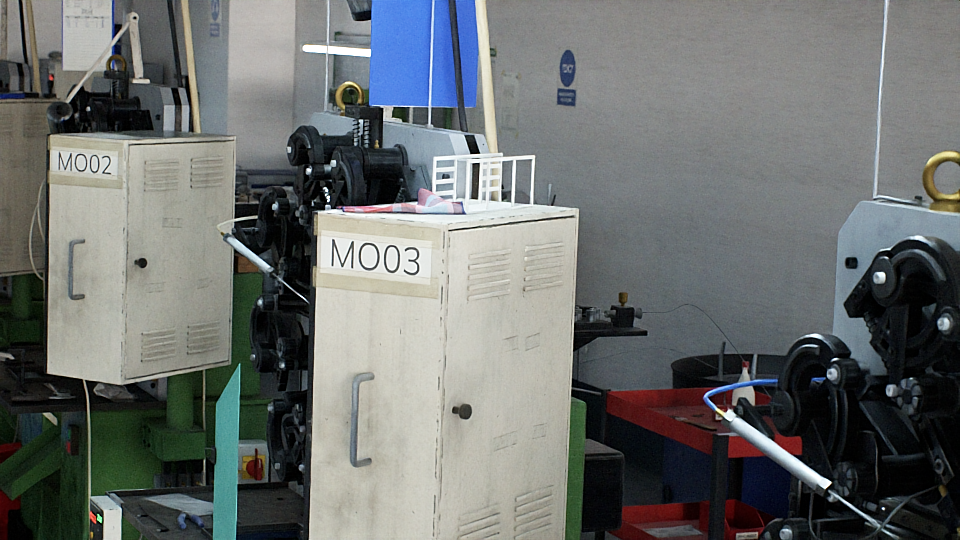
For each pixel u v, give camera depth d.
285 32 13.159
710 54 8.468
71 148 5.329
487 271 3.493
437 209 3.514
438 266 3.384
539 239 3.630
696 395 6.038
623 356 9.189
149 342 5.382
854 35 7.533
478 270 3.469
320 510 3.545
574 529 4.136
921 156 7.175
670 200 8.785
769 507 6.283
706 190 8.511
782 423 2.630
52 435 6.319
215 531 4.008
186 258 5.476
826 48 7.699
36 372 6.391
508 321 3.567
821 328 7.753
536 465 3.694
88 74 5.944
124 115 5.996
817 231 7.769
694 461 6.466
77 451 5.874
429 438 3.420
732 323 8.337
